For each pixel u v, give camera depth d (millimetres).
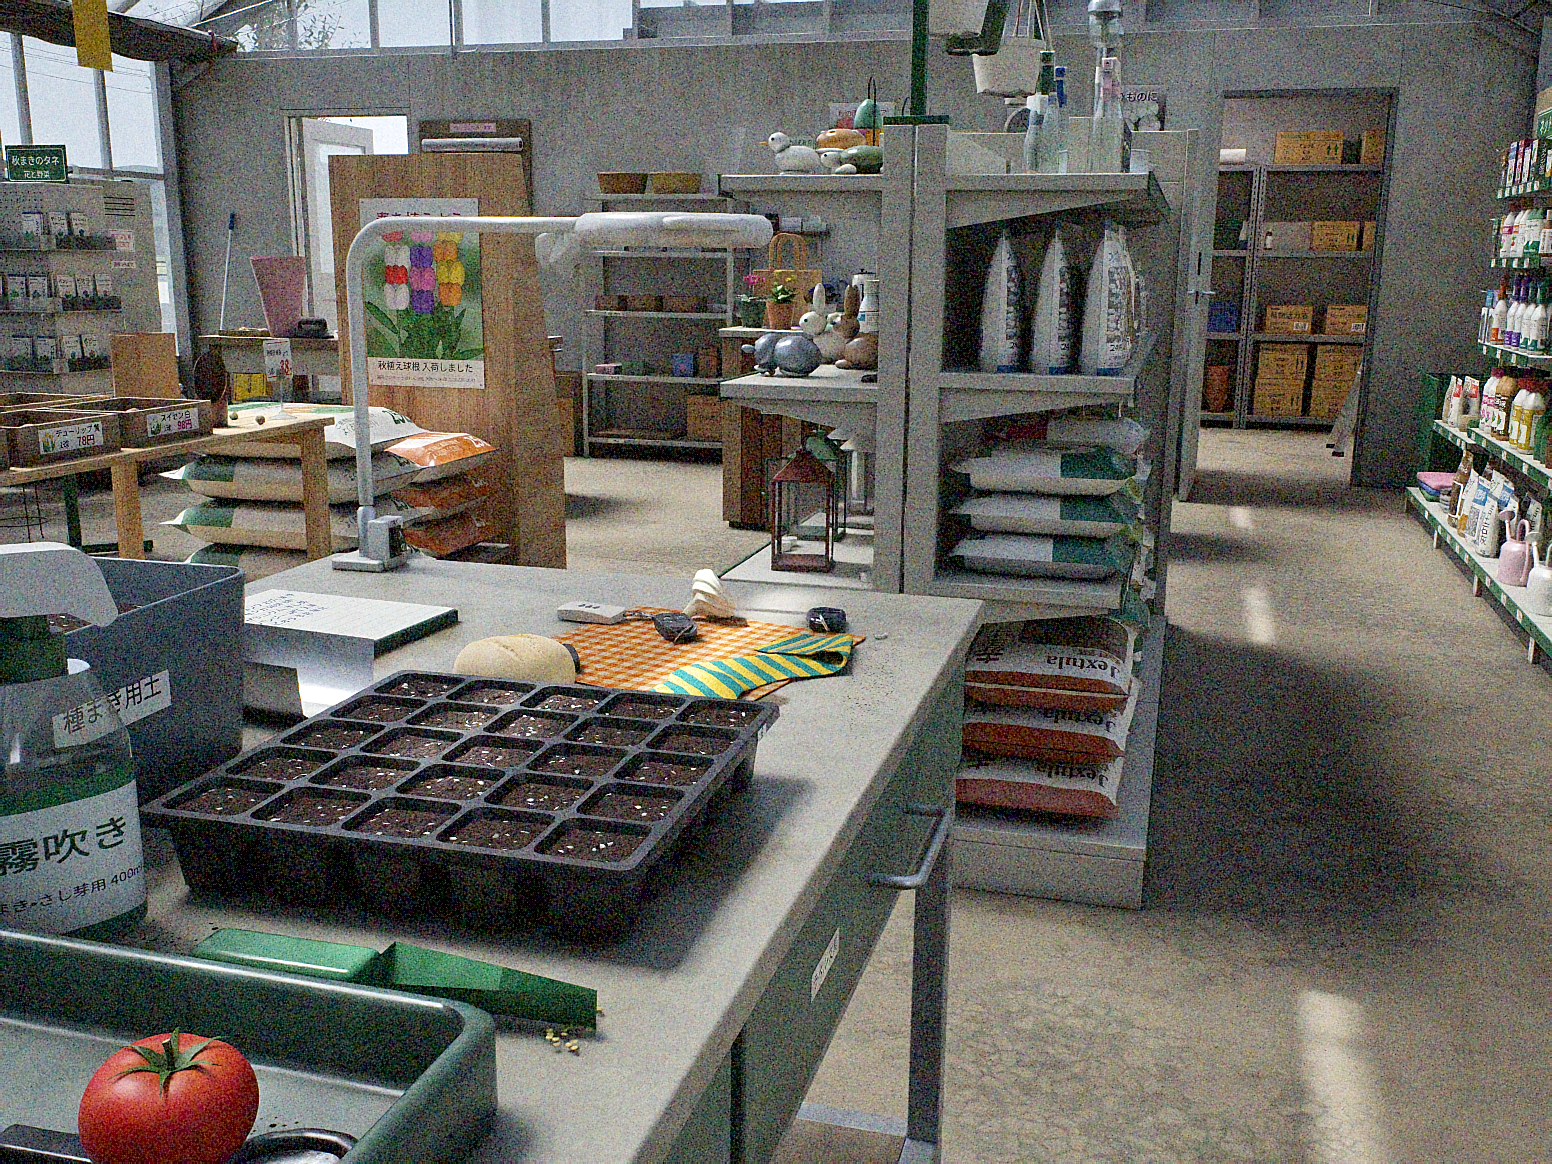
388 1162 488
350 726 905
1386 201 7207
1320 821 2993
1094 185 2330
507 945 719
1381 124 9864
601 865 695
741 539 5932
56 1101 573
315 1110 569
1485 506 5160
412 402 4692
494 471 4664
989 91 3488
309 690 1116
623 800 790
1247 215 10221
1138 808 2733
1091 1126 1929
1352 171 9819
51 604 674
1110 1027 2179
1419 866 2774
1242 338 9936
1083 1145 1887
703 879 797
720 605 1341
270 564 3907
